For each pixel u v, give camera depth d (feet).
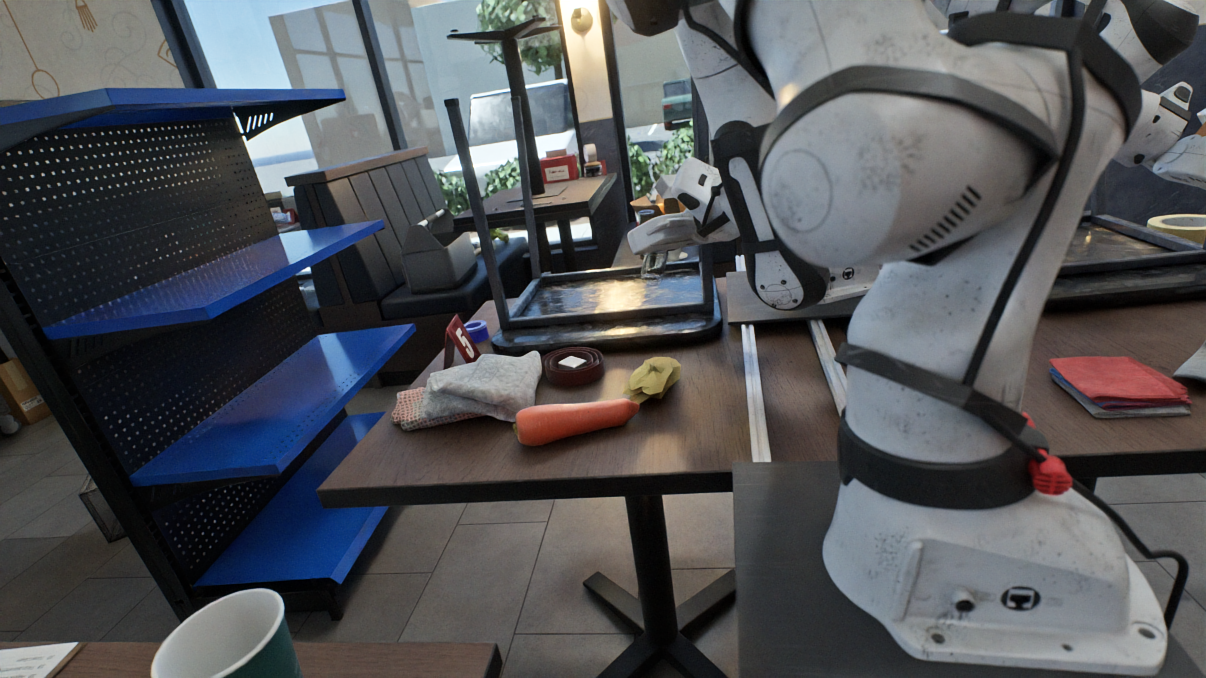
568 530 5.756
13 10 11.483
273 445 4.793
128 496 4.684
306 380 6.007
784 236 1.086
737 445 2.359
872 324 1.288
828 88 0.947
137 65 11.638
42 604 5.926
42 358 4.188
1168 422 2.097
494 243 11.070
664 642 4.204
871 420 1.325
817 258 1.056
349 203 8.704
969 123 0.912
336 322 9.206
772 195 1.049
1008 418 1.212
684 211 2.917
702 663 4.065
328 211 8.445
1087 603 1.270
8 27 11.634
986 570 1.294
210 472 4.581
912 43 0.966
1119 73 1.055
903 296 1.278
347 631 5.000
